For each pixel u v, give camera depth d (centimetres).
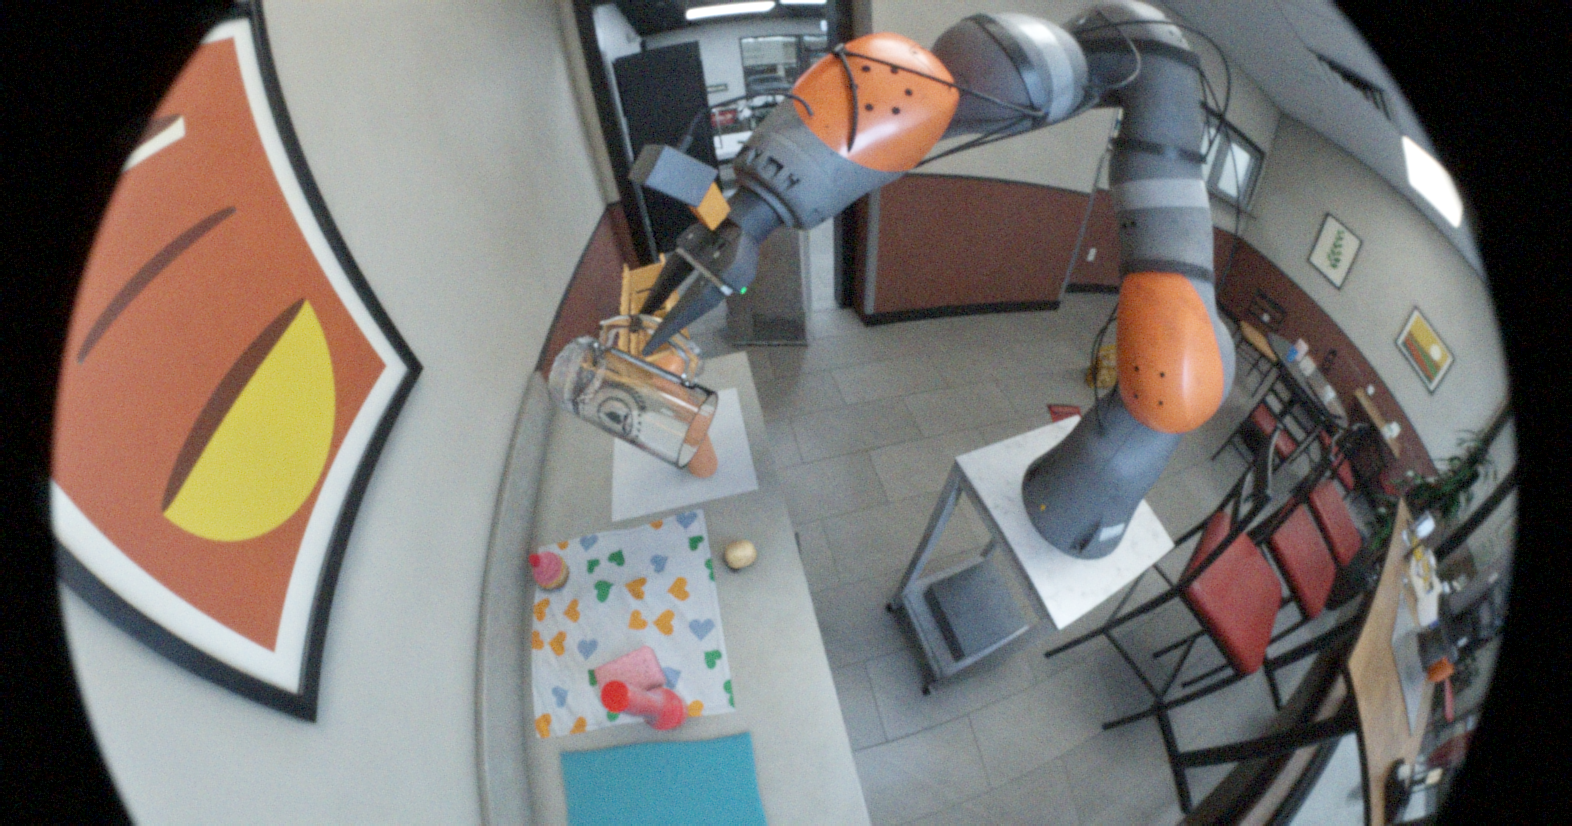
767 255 193.9
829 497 179.9
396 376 39.6
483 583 55.2
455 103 42.8
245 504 15.0
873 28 103.5
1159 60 13.7
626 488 75.9
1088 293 280.0
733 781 46.3
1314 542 61.2
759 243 30.6
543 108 87.7
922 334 243.7
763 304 219.9
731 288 28.2
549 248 100.4
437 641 40.8
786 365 232.8
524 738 49.4
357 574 29.8
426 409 47.4
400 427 41.2
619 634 59.7
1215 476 165.3
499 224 70.1
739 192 27.7
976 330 245.2
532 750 48.6
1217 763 68.3
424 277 45.8
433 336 49.4
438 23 25.5
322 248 22.5
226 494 12.7
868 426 201.7
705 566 65.7
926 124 22.8
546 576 61.1
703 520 70.7
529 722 51.2
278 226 14.5
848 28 116.0
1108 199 203.2
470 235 58.6
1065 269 229.3
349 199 25.3
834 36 122.0
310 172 15.8
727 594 62.8
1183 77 13.5
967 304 246.9
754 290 212.6
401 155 33.1
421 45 24.9
